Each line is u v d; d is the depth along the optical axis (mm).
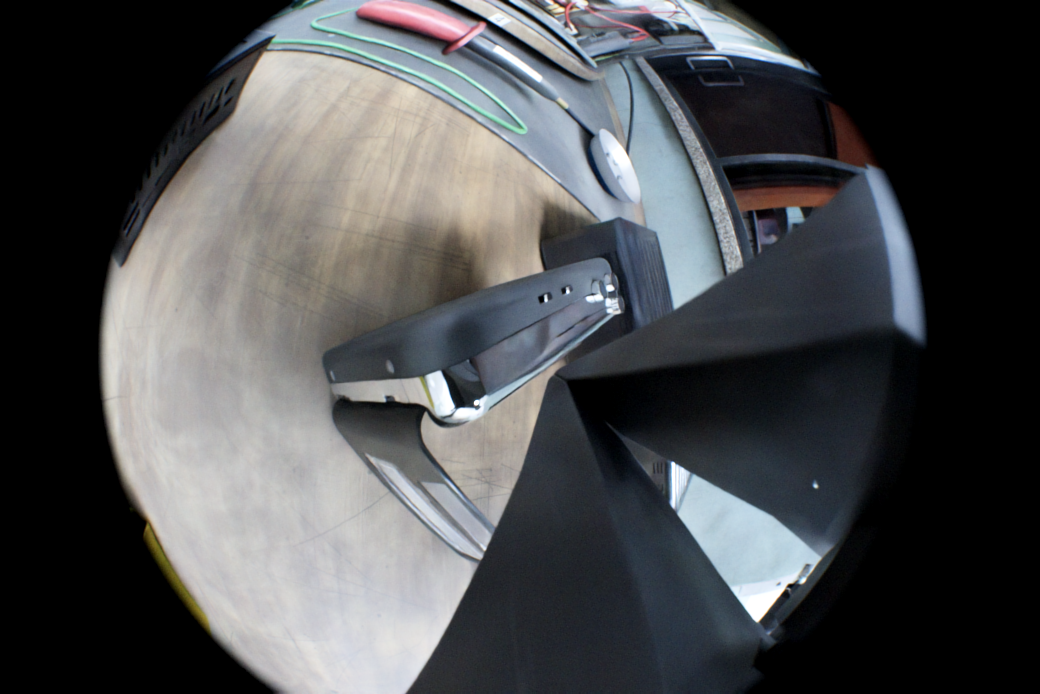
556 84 329
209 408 78
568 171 298
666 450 52
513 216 229
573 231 228
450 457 170
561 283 110
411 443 79
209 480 70
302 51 75
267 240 103
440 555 154
